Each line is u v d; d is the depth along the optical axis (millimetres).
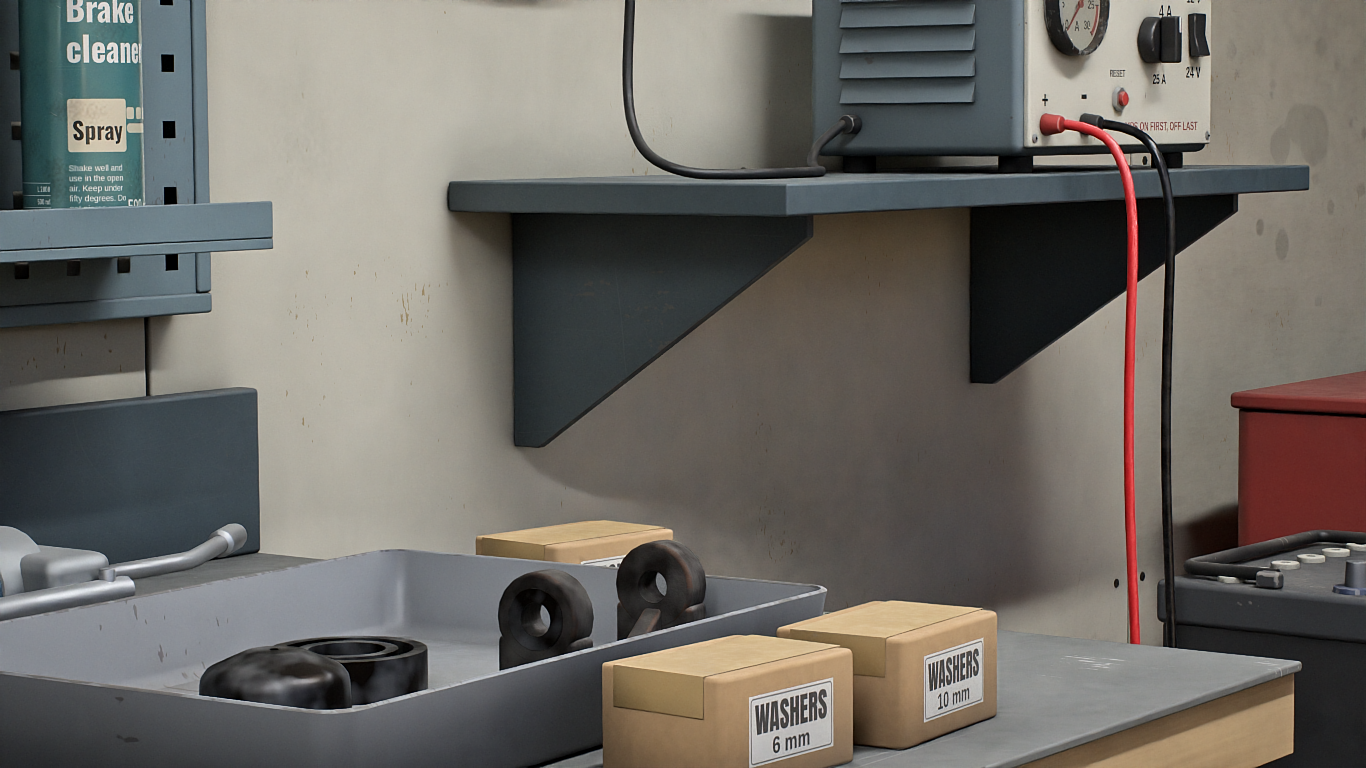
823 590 1411
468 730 1193
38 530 1729
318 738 1129
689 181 1957
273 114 1898
